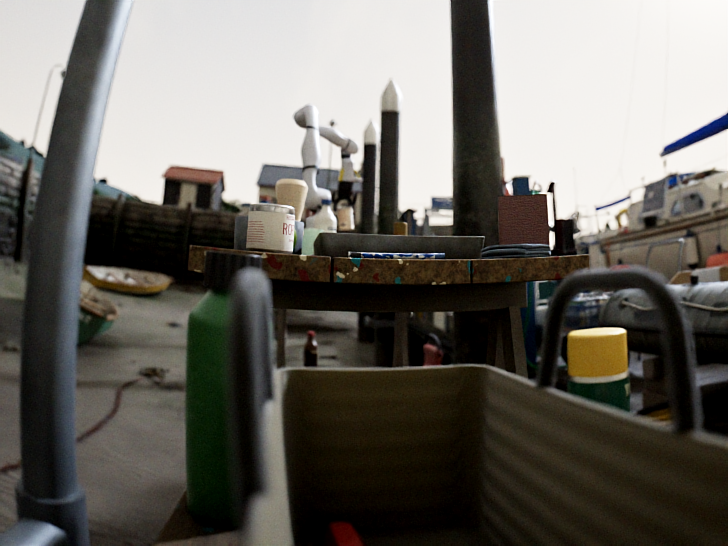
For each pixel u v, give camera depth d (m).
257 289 0.193
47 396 0.233
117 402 3.904
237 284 0.193
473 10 4.439
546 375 0.315
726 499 0.140
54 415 0.230
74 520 0.201
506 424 0.341
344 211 2.395
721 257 4.514
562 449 0.263
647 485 0.185
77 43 0.340
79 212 0.301
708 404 1.878
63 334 0.260
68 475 0.219
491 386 0.384
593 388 0.405
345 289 0.907
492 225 3.675
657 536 0.163
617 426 0.224
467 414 0.389
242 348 0.164
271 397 0.266
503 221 0.900
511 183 4.225
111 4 0.361
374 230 11.965
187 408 0.363
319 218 1.689
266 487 0.136
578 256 0.759
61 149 0.304
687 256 5.069
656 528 0.166
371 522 0.321
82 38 0.341
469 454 0.369
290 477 0.318
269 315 0.280
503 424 0.345
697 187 5.933
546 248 0.782
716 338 1.603
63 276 0.275
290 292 0.881
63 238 0.284
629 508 0.189
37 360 0.240
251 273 0.208
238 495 0.131
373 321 7.618
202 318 0.393
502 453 0.332
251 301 0.183
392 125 9.296
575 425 0.259
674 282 2.440
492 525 0.307
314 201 2.025
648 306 2.100
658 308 0.226
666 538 0.158
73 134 0.312
